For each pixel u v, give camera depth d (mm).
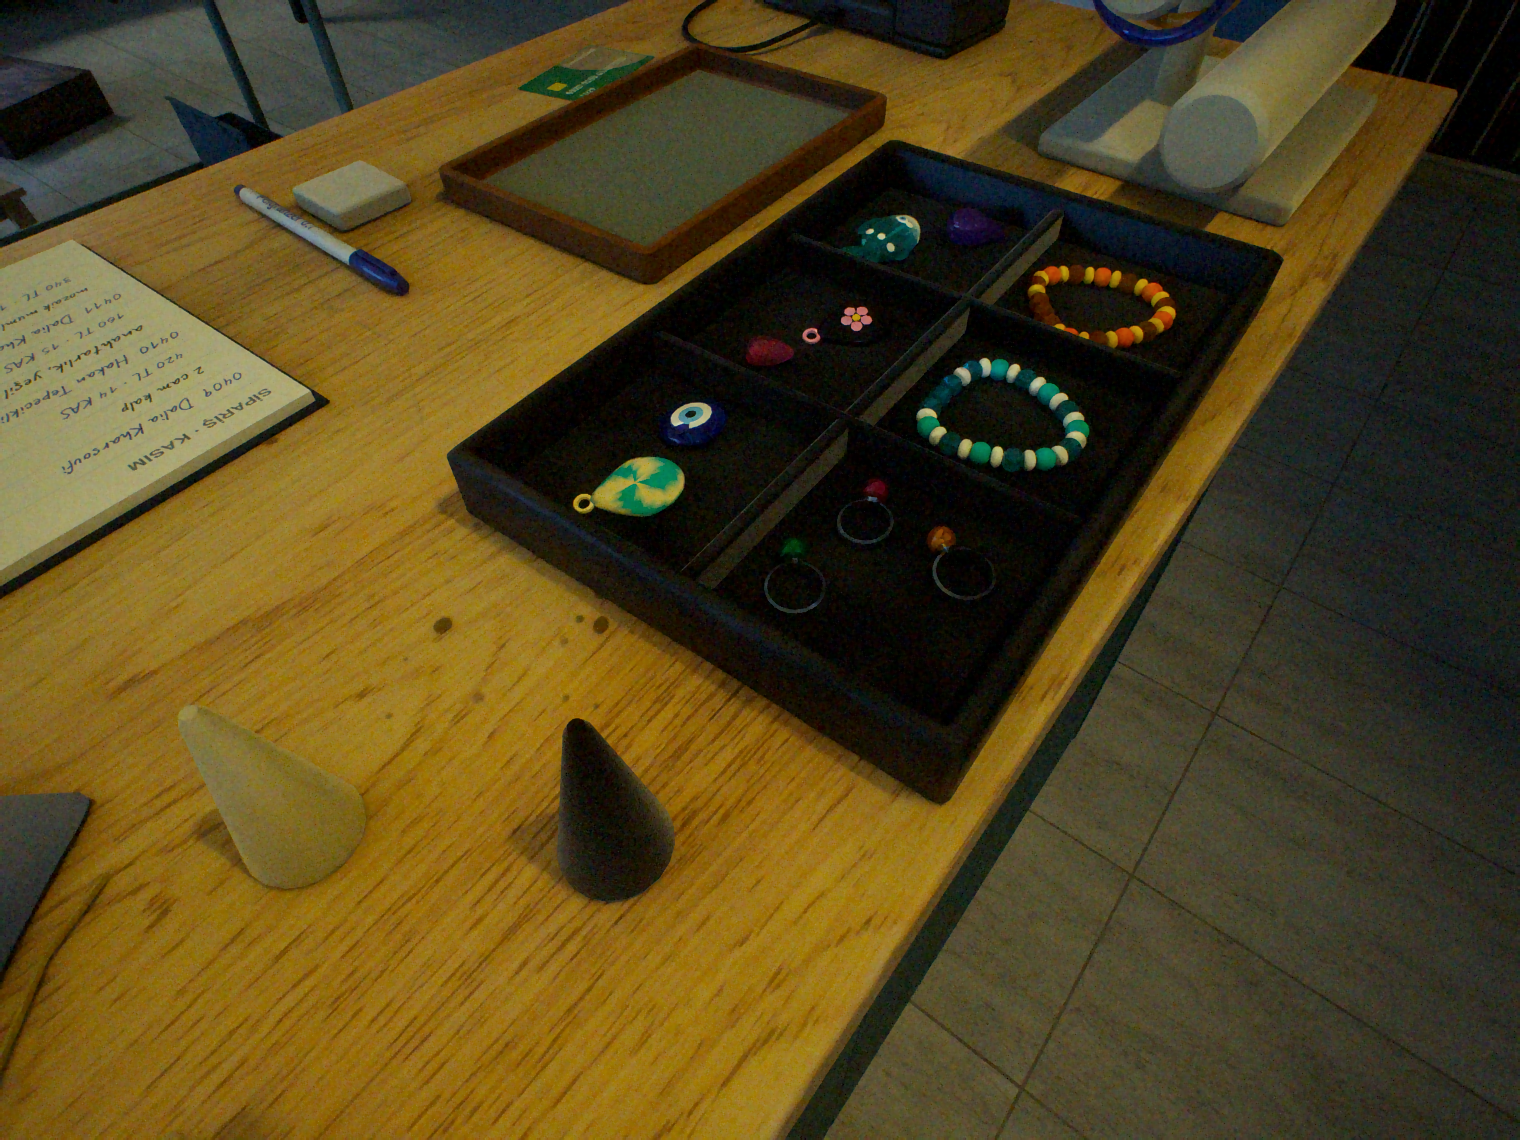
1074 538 272
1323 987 1047
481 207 455
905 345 370
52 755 256
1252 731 1272
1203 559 1487
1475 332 1904
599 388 339
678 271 425
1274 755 1246
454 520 317
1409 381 1796
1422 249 2127
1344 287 2022
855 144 508
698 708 265
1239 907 1108
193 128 1770
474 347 386
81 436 338
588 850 211
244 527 316
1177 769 1233
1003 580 286
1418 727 1274
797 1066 203
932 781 236
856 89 521
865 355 366
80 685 272
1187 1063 995
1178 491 324
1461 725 1276
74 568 304
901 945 223
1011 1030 1019
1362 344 1879
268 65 2940
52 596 296
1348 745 1256
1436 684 1321
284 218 446
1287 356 388
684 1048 205
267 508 322
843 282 396
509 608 291
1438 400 1755
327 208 444
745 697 268
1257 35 443
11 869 229
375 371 375
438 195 476
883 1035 864
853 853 235
